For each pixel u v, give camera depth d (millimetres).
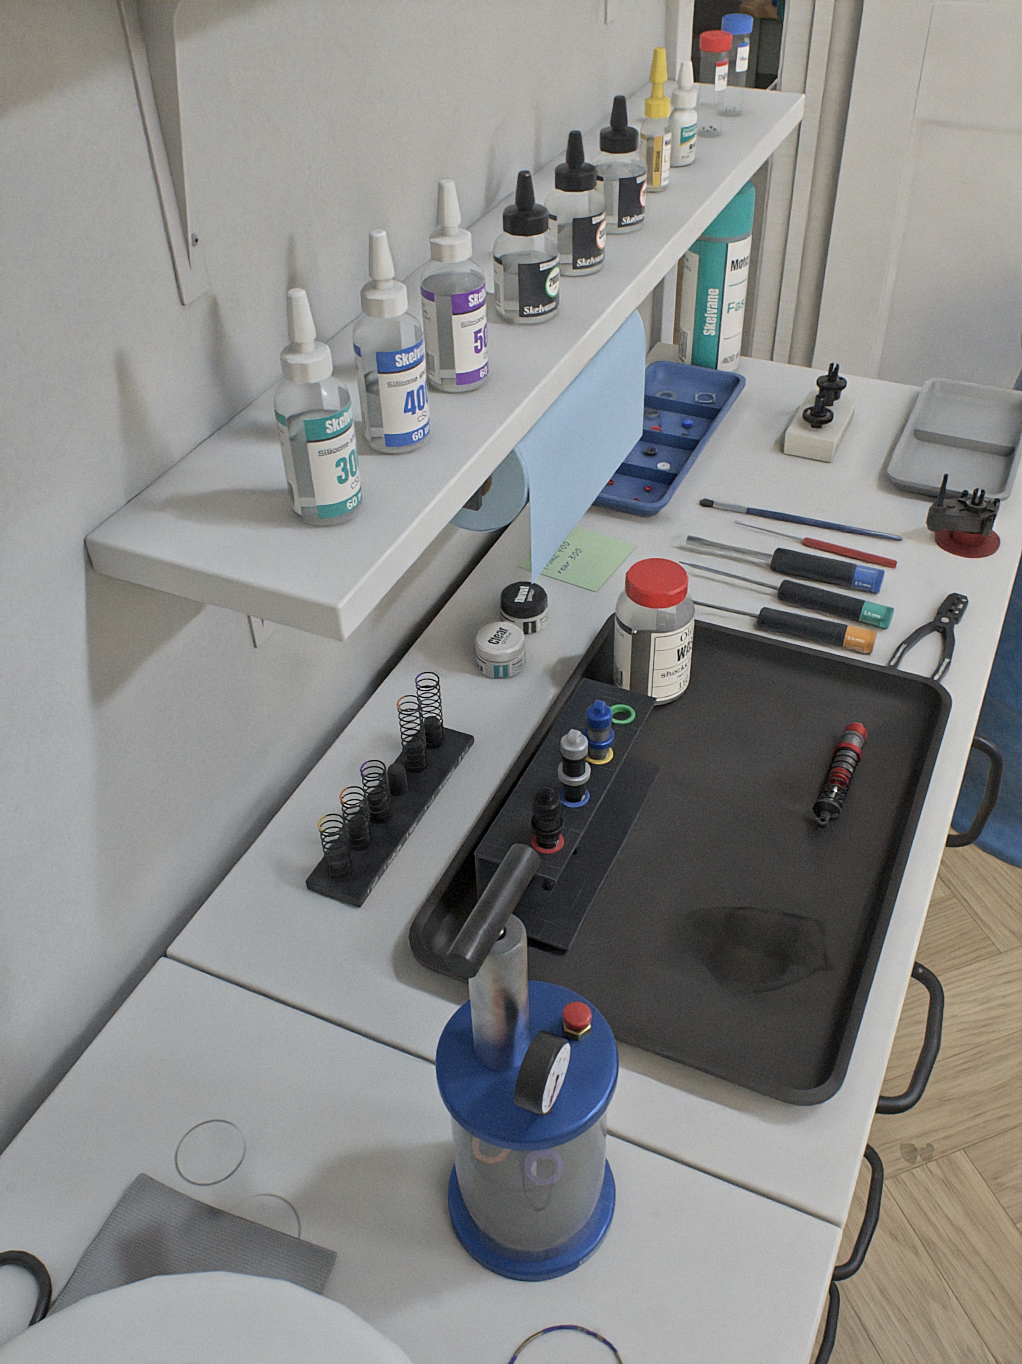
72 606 628
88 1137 669
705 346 1271
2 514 569
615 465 971
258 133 667
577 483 900
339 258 771
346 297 790
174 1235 622
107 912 725
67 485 602
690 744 884
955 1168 1541
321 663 885
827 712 906
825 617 992
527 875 501
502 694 932
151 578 619
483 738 896
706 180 978
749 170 1030
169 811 757
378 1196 640
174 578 611
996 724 1790
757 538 1077
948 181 2044
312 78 698
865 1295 1429
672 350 1350
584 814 744
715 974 736
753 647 944
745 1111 671
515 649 931
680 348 1297
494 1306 597
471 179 904
